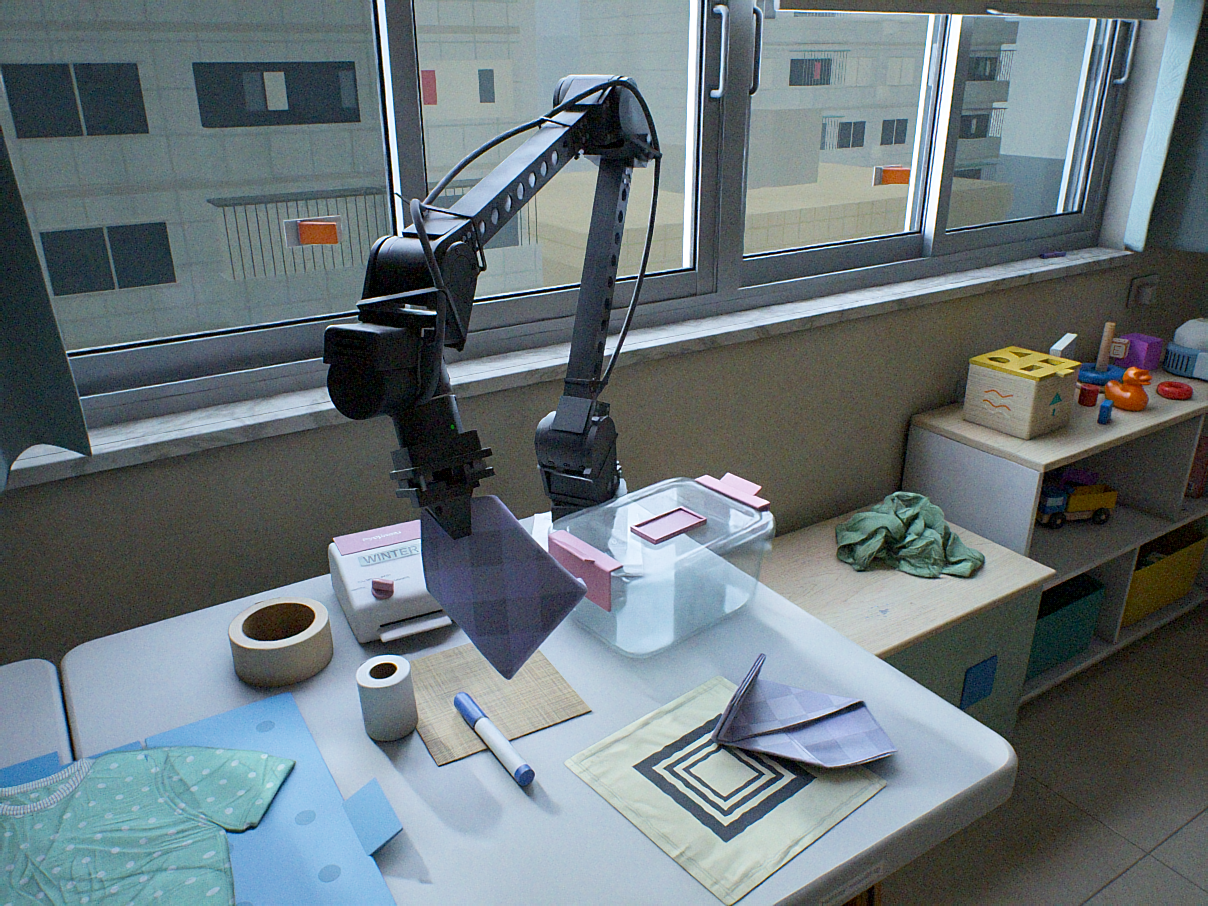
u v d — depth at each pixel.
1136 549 2.131
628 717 0.930
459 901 0.728
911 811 0.811
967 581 1.707
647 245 1.155
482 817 0.808
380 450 1.384
